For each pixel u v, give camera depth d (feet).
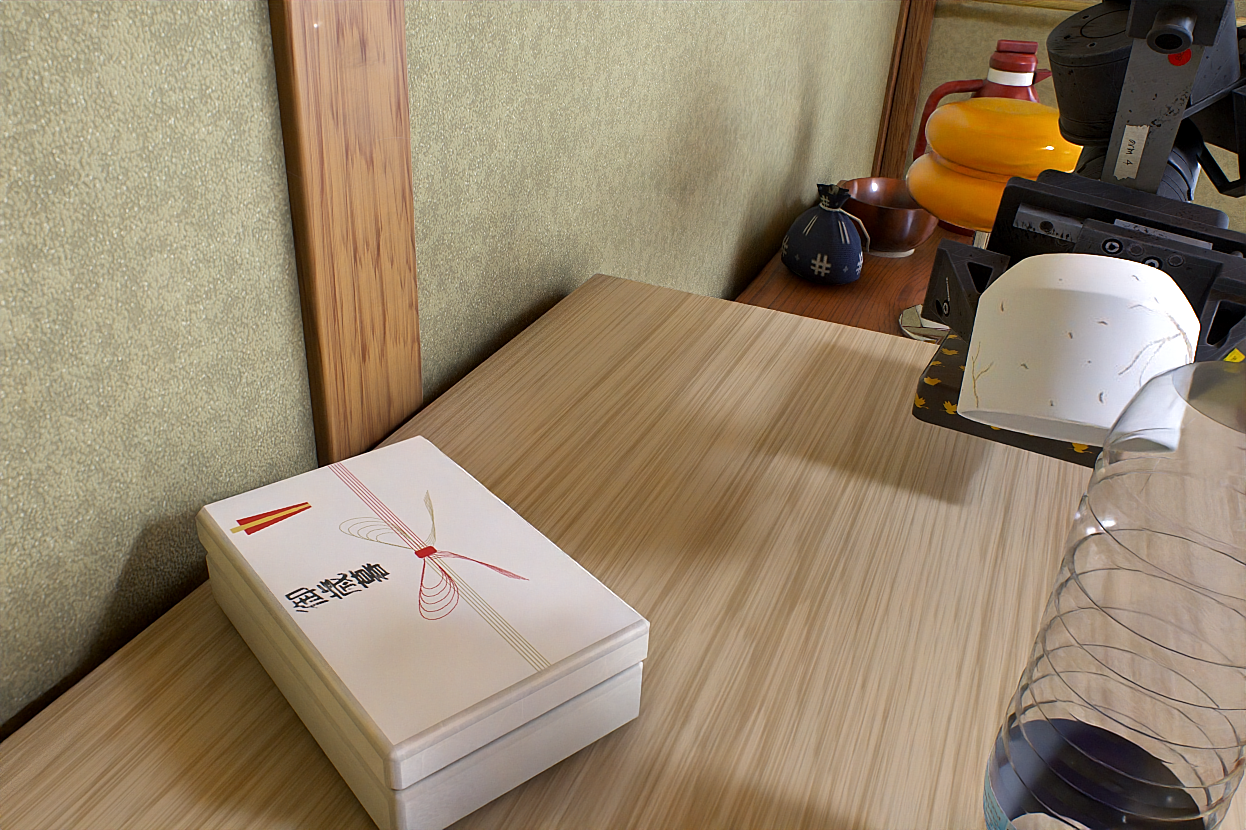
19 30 1.180
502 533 1.462
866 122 6.584
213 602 1.568
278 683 1.393
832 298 4.337
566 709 1.281
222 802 1.256
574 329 2.478
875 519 1.849
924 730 1.416
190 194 1.477
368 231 1.838
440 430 2.040
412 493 1.540
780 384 2.284
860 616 1.616
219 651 1.478
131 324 1.434
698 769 1.337
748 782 1.323
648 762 1.343
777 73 4.290
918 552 1.770
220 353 1.613
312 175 1.660
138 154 1.376
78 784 1.268
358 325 1.879
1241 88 1.574
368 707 1.163
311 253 1.710
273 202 1.642
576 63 2.527
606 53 2.675
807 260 4.393
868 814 1.289
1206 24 1.380
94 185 1.324
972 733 1.415
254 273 1.641
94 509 1.452
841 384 2.299
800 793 1.312
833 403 2.220
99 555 1.481
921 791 1.324
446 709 1.166
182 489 1.607
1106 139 1.618
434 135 2.023
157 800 1.253
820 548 1.765
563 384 2.233
